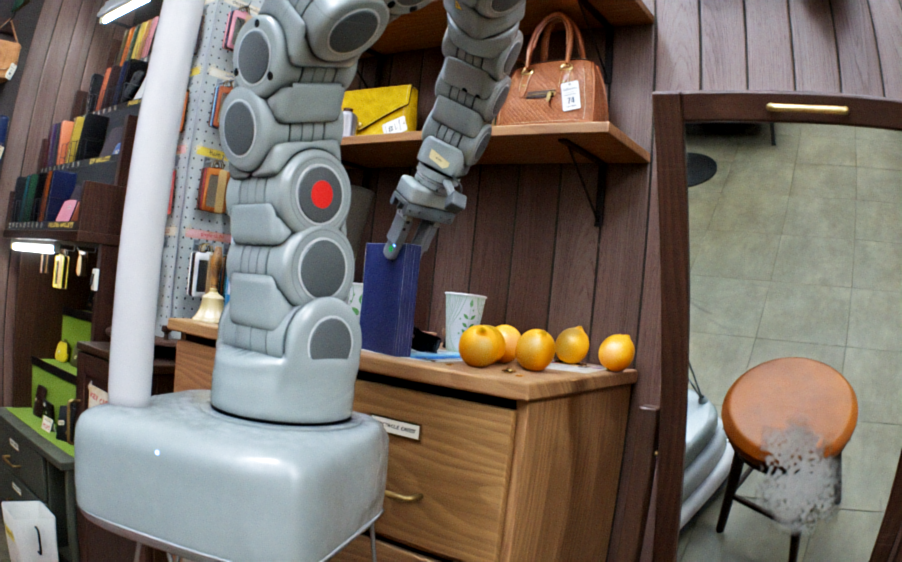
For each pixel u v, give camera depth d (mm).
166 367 1514
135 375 718
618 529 1284
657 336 1277
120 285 717
